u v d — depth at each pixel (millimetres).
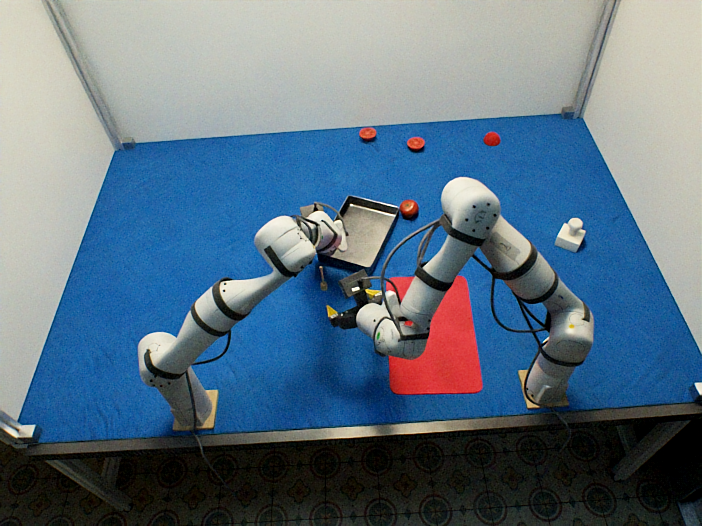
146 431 1416
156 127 2137
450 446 2085
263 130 2174
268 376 1500
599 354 1489
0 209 1441
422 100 2096
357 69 1980
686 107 1465
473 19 1848
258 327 1603
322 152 2093
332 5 1789
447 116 2160
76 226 1834
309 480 2031
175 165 2091
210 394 1461
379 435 1382
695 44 1404
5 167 1472
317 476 2039
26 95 1588
